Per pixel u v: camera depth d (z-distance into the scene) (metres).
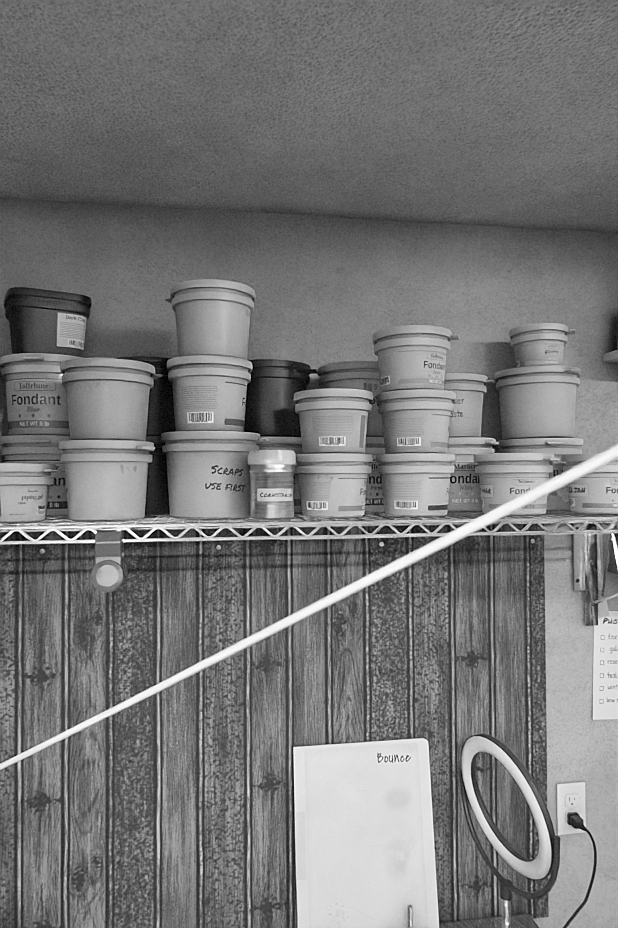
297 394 1.126
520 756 1.490
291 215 1.437
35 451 1.165
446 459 1.112
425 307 1.480
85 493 1.025
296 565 1.419
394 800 1.415
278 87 0.972
